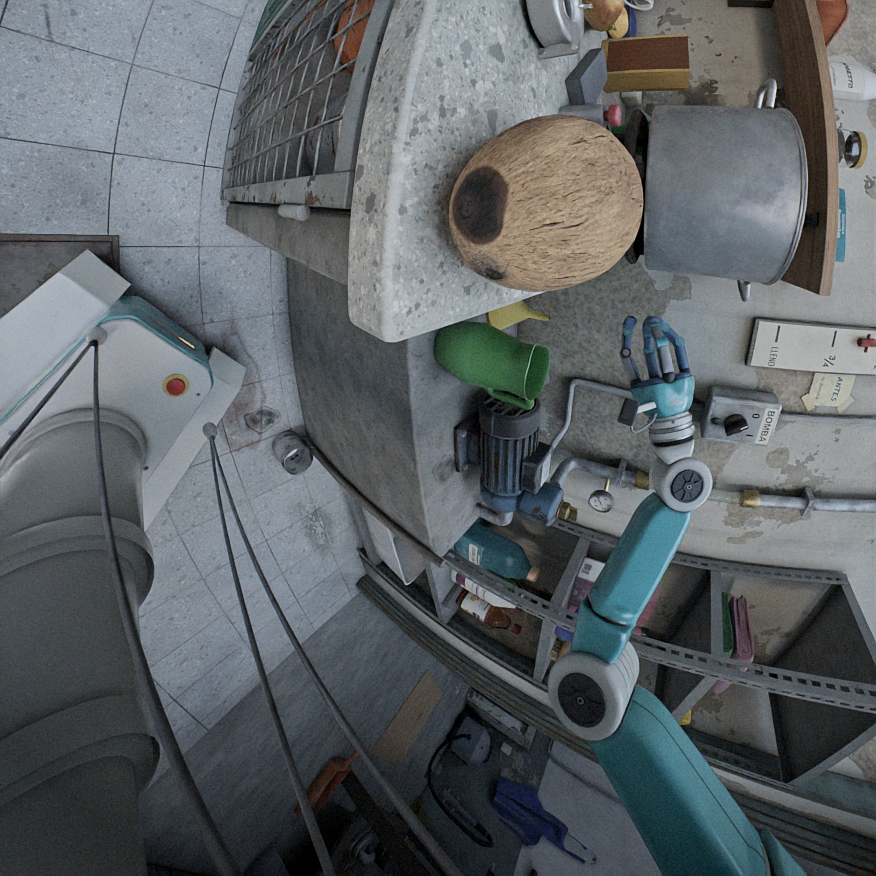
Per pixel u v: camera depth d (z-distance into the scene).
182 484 0.308
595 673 0.137
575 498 0.695
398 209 0.141
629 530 0.262
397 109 0.138
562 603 0.427
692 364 0.598
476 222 0.133
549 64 0.279
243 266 0.543
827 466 0.442
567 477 0.707
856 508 0.360
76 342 0.149
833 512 0.412
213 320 0.461
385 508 0.496
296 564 0.506
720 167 0.274
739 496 0.522
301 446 0.585
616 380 0.665
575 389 0.705
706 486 0.255
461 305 0.194
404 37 0.141
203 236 0.442
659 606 0.559
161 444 0.222
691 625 0.447
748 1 0.535
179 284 0.387
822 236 0.362
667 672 0.403
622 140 0.476
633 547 0.232
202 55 0.365
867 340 0.417
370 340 0.472
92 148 0.207
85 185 0.204
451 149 0.172
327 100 0.211
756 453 0.520
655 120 0.318
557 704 0.120
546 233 0.132
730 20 0.562
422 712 0.749
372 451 0.494
